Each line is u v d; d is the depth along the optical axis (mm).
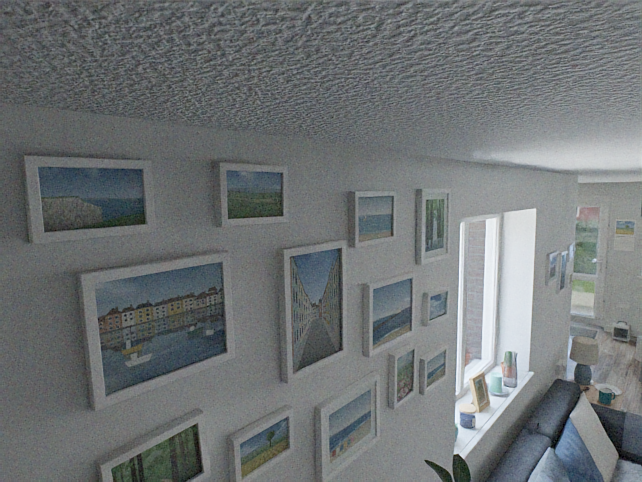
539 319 2597
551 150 1211
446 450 1616
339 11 271
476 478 1907
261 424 840
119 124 610
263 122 682
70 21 277
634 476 2331
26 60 353
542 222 2494
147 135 643
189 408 732
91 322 578
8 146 511
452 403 1628
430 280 1410
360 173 1069
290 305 876
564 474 1791
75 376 587
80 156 574
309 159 922
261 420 854
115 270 599
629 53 359
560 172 2626
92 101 510
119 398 615
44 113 537
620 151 1262
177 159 684
